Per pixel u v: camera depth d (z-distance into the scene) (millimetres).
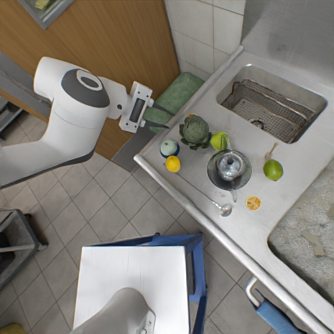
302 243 591
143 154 736
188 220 1476
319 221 608
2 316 1615
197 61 1134
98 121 348
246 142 668
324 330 450
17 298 1633
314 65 635
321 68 627
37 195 1940
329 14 504
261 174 620
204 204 636
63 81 312
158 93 1372
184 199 637
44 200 1897
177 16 959
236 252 548
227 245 560
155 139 743
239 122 699
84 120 328
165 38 1119
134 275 595
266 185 606
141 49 1040
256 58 769
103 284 610
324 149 596
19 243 1603
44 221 1816
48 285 1599
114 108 432
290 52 660
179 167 658
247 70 800
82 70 355
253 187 614
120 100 430
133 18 903
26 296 1618
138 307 526
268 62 749
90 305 600
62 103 310
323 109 660
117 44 920
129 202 1653
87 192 1797
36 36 677
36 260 1704
